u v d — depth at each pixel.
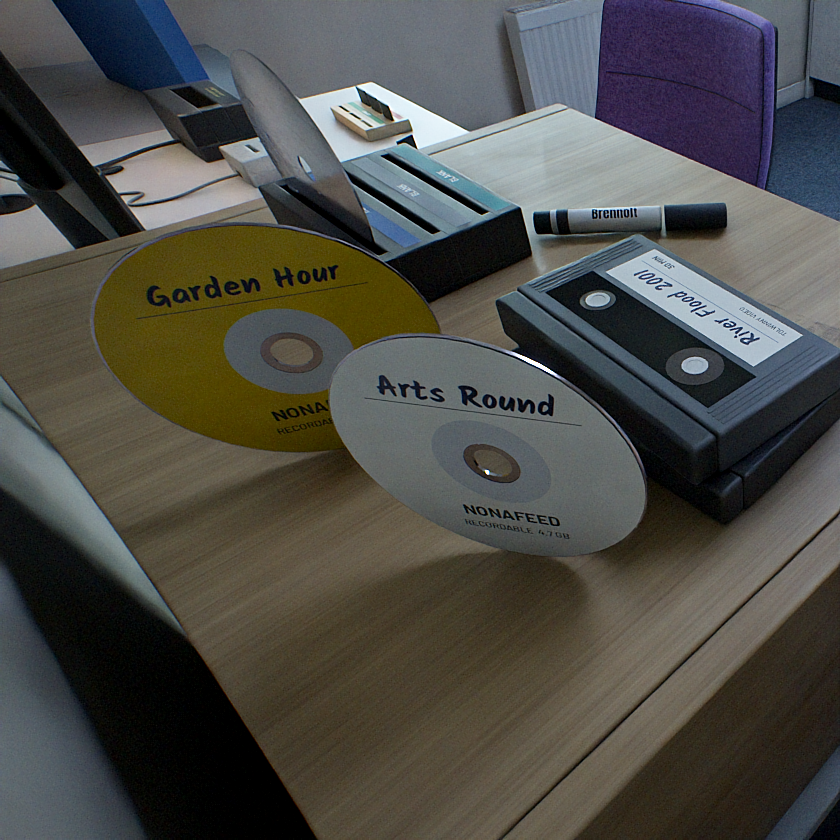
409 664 0.272
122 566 0.579
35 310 0.428
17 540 0.408
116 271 0.266
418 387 0.240
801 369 0.319
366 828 0.233
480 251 0.448
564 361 0.332
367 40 1.997
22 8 1.560
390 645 0.278
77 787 0.259
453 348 0.224
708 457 0.294
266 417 0.326
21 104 0.551
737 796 0.375
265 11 1.815
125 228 0.622
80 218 0.978
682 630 0.282
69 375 0.388
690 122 1.344
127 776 0.299
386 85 2.083
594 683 0.267
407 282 0.306
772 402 0.307
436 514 0.296
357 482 0.337
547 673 0.270
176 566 0.304
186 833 0.308
